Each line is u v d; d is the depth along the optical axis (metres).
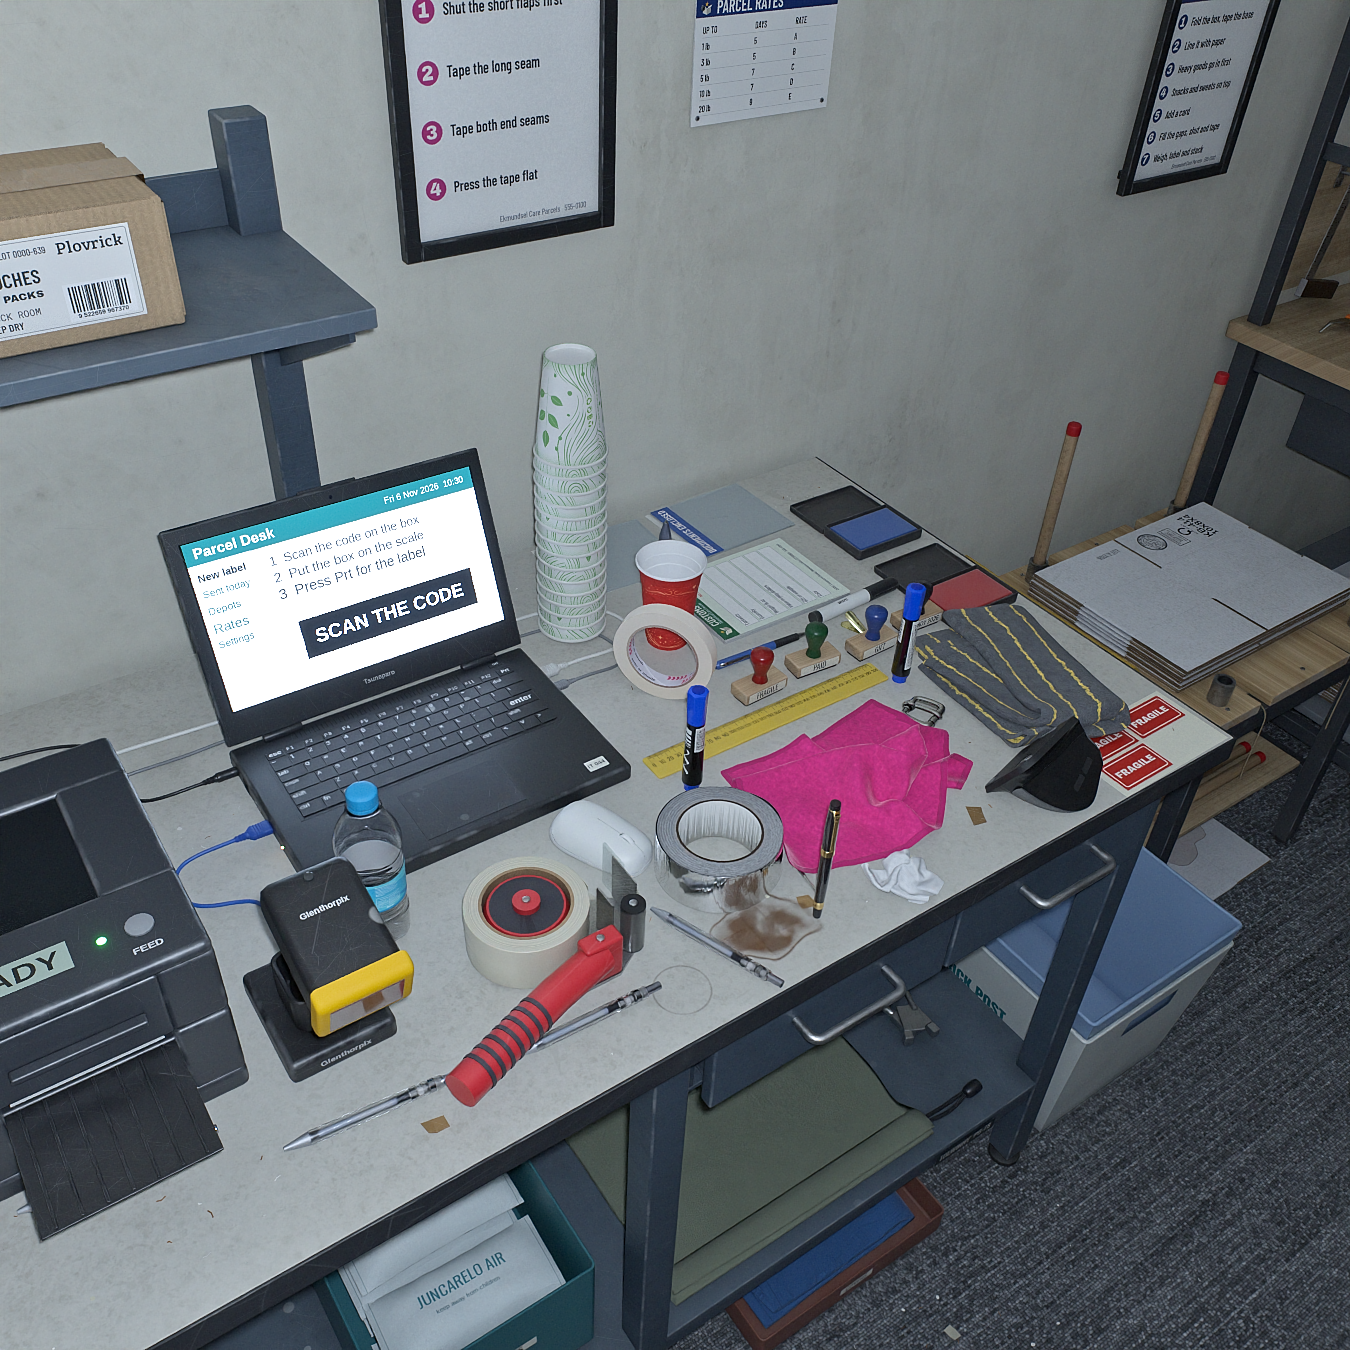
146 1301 0.861
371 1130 0.968
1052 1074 1.789
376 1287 1.387
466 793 1.226
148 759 1.276
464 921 1.069
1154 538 2.263
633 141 1.404
